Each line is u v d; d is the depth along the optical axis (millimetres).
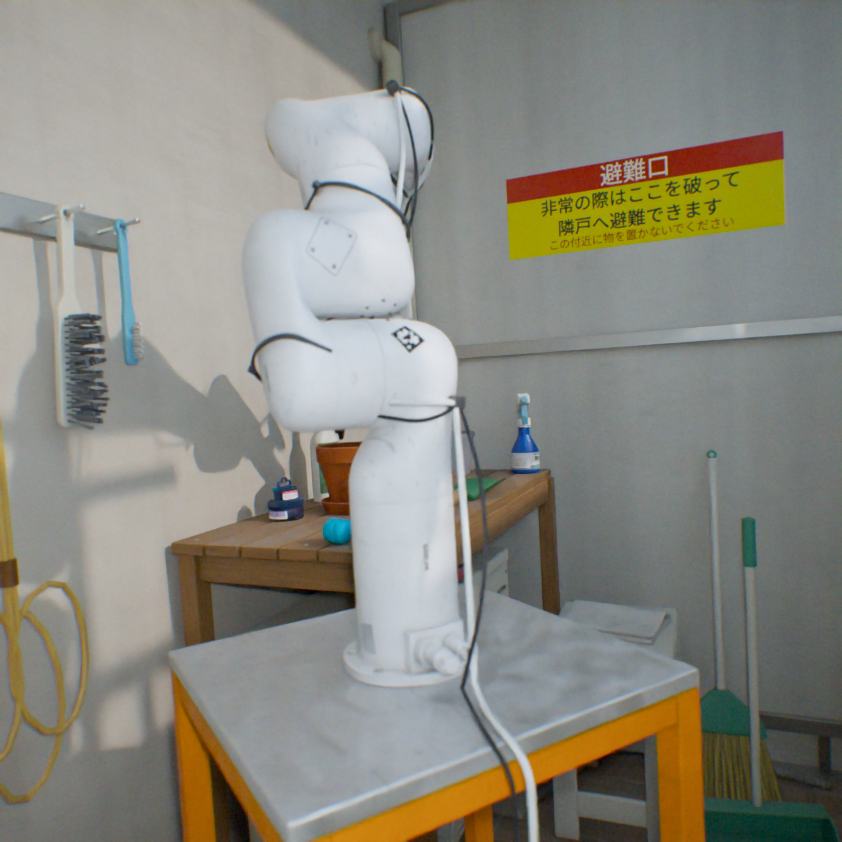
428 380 607
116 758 996
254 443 1304
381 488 604
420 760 480
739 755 1484
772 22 1514
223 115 1251
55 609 914
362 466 621
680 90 1597
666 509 1678
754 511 1602
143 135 1077
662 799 614
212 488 1195
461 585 887
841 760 1635
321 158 659
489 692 579
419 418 598
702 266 1606
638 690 567
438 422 613
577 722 532
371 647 624
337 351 568
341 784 457
